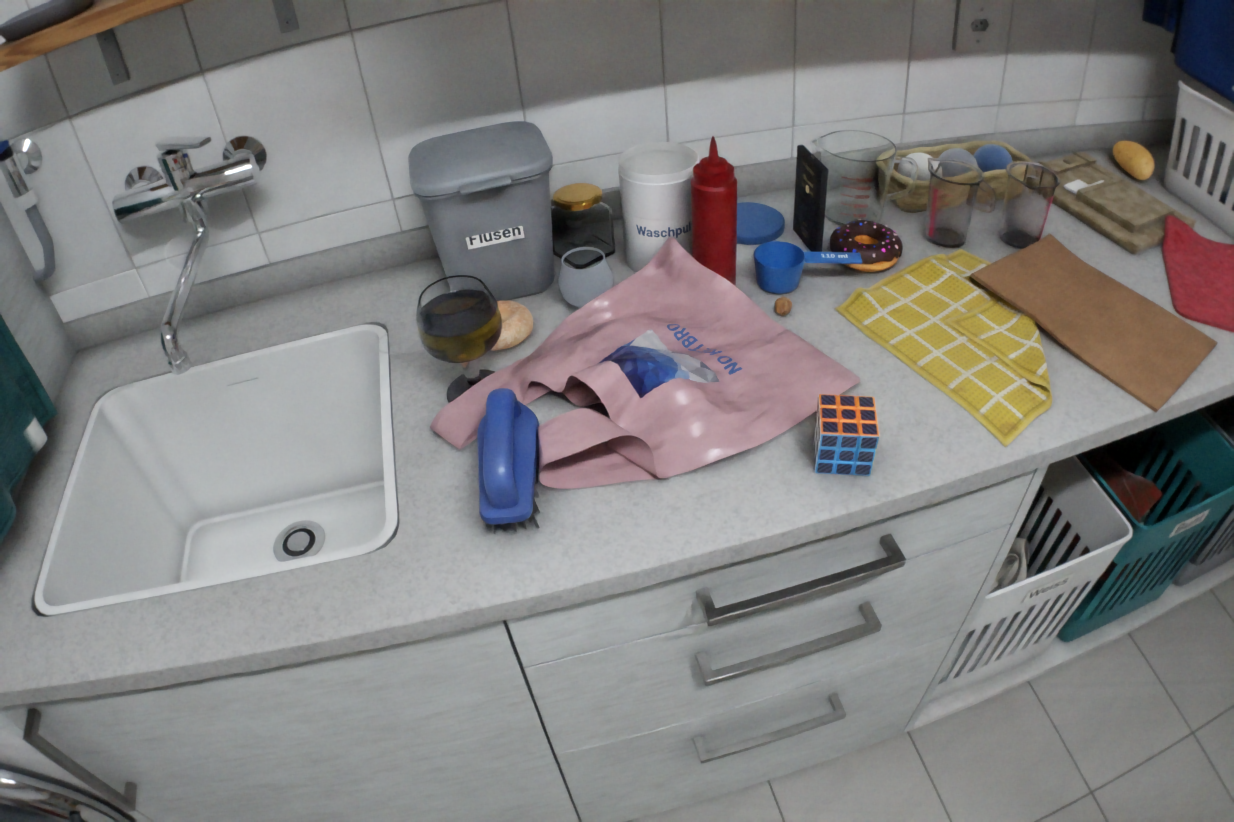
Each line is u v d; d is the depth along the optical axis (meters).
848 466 0.725
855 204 1.031
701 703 0.949
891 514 0.724
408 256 1.095
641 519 0.721
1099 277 0.932
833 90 1.082
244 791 0.871
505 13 0.911
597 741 0.956
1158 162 1.197
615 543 0.703
